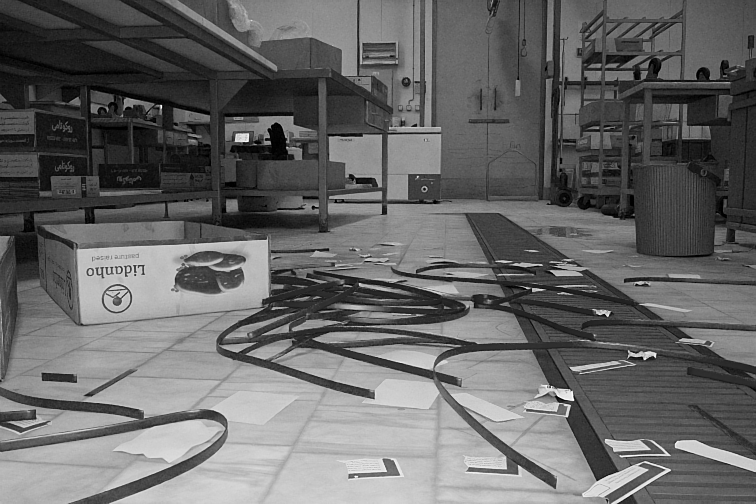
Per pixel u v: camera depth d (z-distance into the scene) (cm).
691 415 81.0
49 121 278.2
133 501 58.9
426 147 787.9
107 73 353.2
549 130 962.1
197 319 136.8
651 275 202.0
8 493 59.9
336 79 360.7
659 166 248.5
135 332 124.8
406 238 327.3
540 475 63.4
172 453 68.7
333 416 81.0
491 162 980.4
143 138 754.5
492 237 334.5
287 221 456.8
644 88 427.1
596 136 583.5
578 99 953.7
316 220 468.7
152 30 239.3
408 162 791.7
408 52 969.9
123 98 789.3
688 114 478.8
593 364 103.7
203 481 63.1
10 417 77.6
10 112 268.6
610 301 158.4
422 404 85.3
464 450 70.8
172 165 399.8
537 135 970.0
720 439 73.3
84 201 219.4
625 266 223.1
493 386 93.0
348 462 67.5
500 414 81.2
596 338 121.2
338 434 75.3
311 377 92.9
